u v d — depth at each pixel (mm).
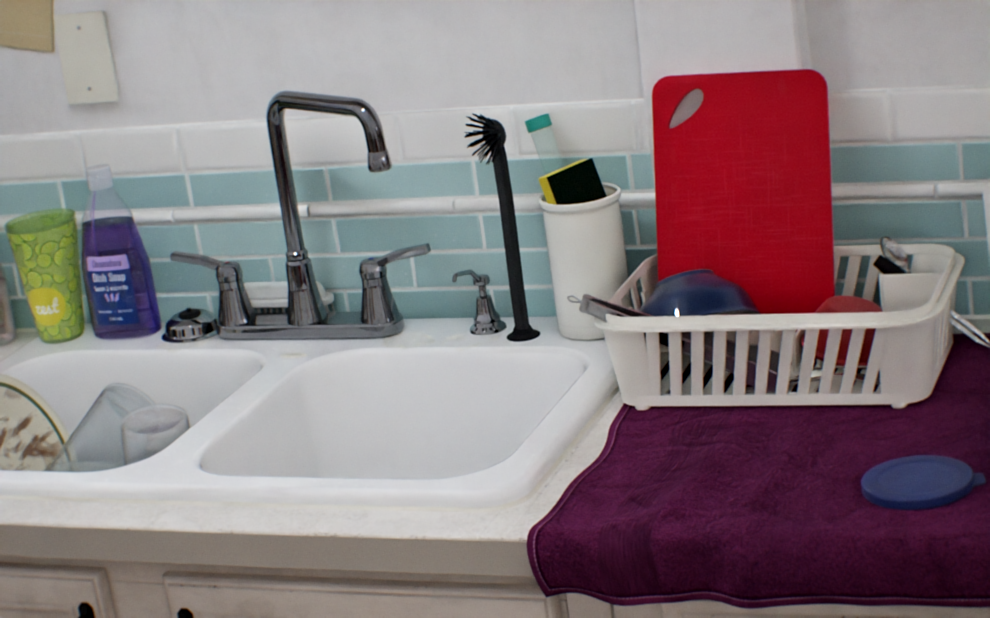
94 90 2908
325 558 2265
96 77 2901
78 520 2376
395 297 2862
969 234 2575
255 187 2879
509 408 2693
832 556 2058
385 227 2833
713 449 2292
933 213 2582
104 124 2937
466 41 2721
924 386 2357
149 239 2960
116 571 2421
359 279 2871
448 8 2715
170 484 2392
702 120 2574
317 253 2882
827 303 2457
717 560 2105
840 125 2585
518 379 2679
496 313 2743
